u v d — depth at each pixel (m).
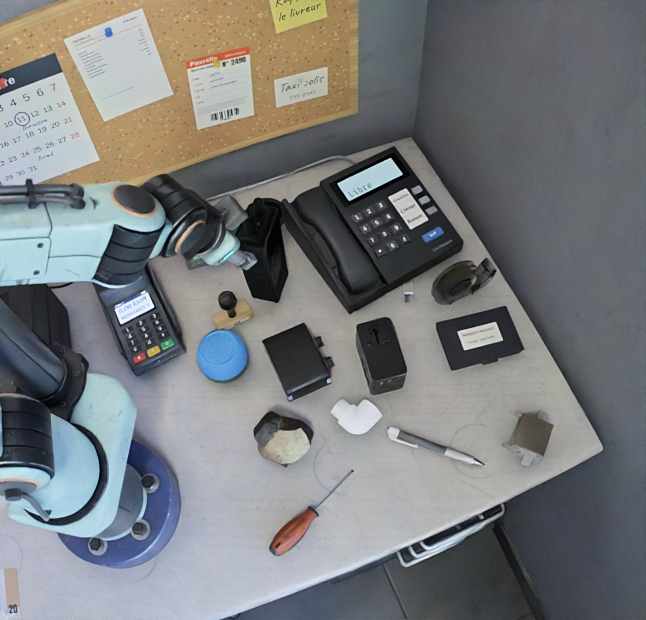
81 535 0.550
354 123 0.979
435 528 0.706
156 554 0.690
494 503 0.719
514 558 1.300
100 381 0.613
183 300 0.874
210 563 0.691
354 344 0.831
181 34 0.693
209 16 0.687
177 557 0.694
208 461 0.755
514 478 0.731
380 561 1.145
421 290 0.870
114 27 0.643
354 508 0.721
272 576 0.682
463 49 0.769
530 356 0.814
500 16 0.652
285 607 1.325
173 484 0.713
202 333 0.846
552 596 1.153
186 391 0.804
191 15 0.675
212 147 0.884
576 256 0.701
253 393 0.800
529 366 0.806
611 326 0.676
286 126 0.908
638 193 0.547
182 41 0.703
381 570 1.363
